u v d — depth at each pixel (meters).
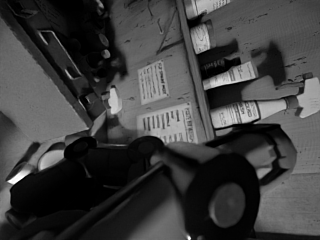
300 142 0.413
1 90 0.347
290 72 0.456
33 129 0.409
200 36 0.431
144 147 0.063
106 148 0.066
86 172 0.068
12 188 0.057
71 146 0.069
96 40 0.665
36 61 0.281
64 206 0.070
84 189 0.076
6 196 0.368
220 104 0.529
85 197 0.081
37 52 0.286
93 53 0.614
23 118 0.390
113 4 0.955
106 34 0.922
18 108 0.371
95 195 0.083
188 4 0.493
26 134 0.430
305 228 0.389
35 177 0.056
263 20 0.523
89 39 0.659
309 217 0.390
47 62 0.300
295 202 0.407
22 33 0.270
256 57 0.508
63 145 0.526
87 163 0.063
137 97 0.705
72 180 0.062
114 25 0.904
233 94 0.516
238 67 0.421
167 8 0.738
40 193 0.054
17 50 0.275
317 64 0.432
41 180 0.056
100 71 0.693
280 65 0.472
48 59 0.309
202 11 0.502
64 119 0.357
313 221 0.385
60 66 0.330
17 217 0.332
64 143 0.531
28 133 0.425
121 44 0.838
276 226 0.414
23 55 0.279
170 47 0.675
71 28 0.686
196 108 0.565
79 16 0.754
